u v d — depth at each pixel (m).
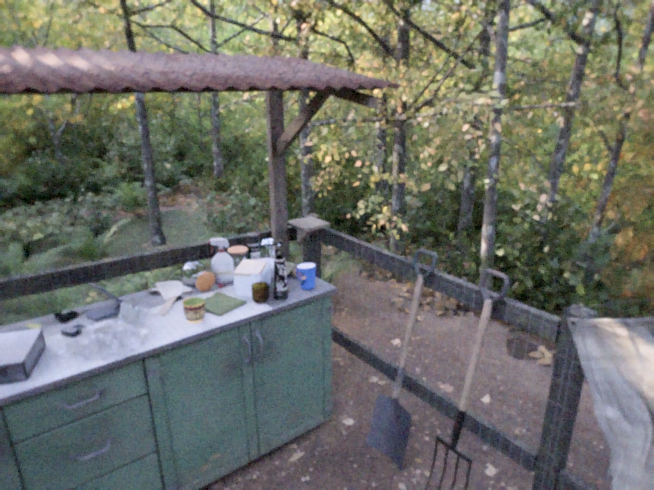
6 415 1.501
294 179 7.432
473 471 2.256
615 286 4.015
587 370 1.622
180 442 1.943
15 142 9.764
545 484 1.868
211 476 2.085
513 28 4.770
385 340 3.421
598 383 1.599
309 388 2.339
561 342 1.686
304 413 2.363
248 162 9.654
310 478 2.222
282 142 2.418
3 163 7.301
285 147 2.420
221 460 2.105
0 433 1.498
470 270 4.377
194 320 1.889
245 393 2.083
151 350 1.731
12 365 1.502
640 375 1.483
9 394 1.471
